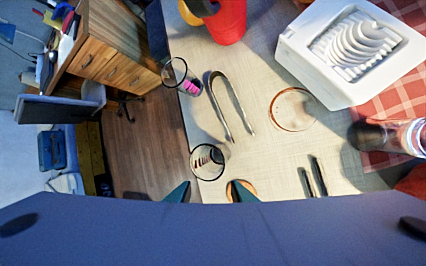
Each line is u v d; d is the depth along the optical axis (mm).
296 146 168
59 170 1508
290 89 170
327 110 151
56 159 1254
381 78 94
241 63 200
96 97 945
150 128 1291
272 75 180
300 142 165
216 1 122
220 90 215
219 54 216
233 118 206
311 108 159
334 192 146
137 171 1388
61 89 997
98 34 573
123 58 736
